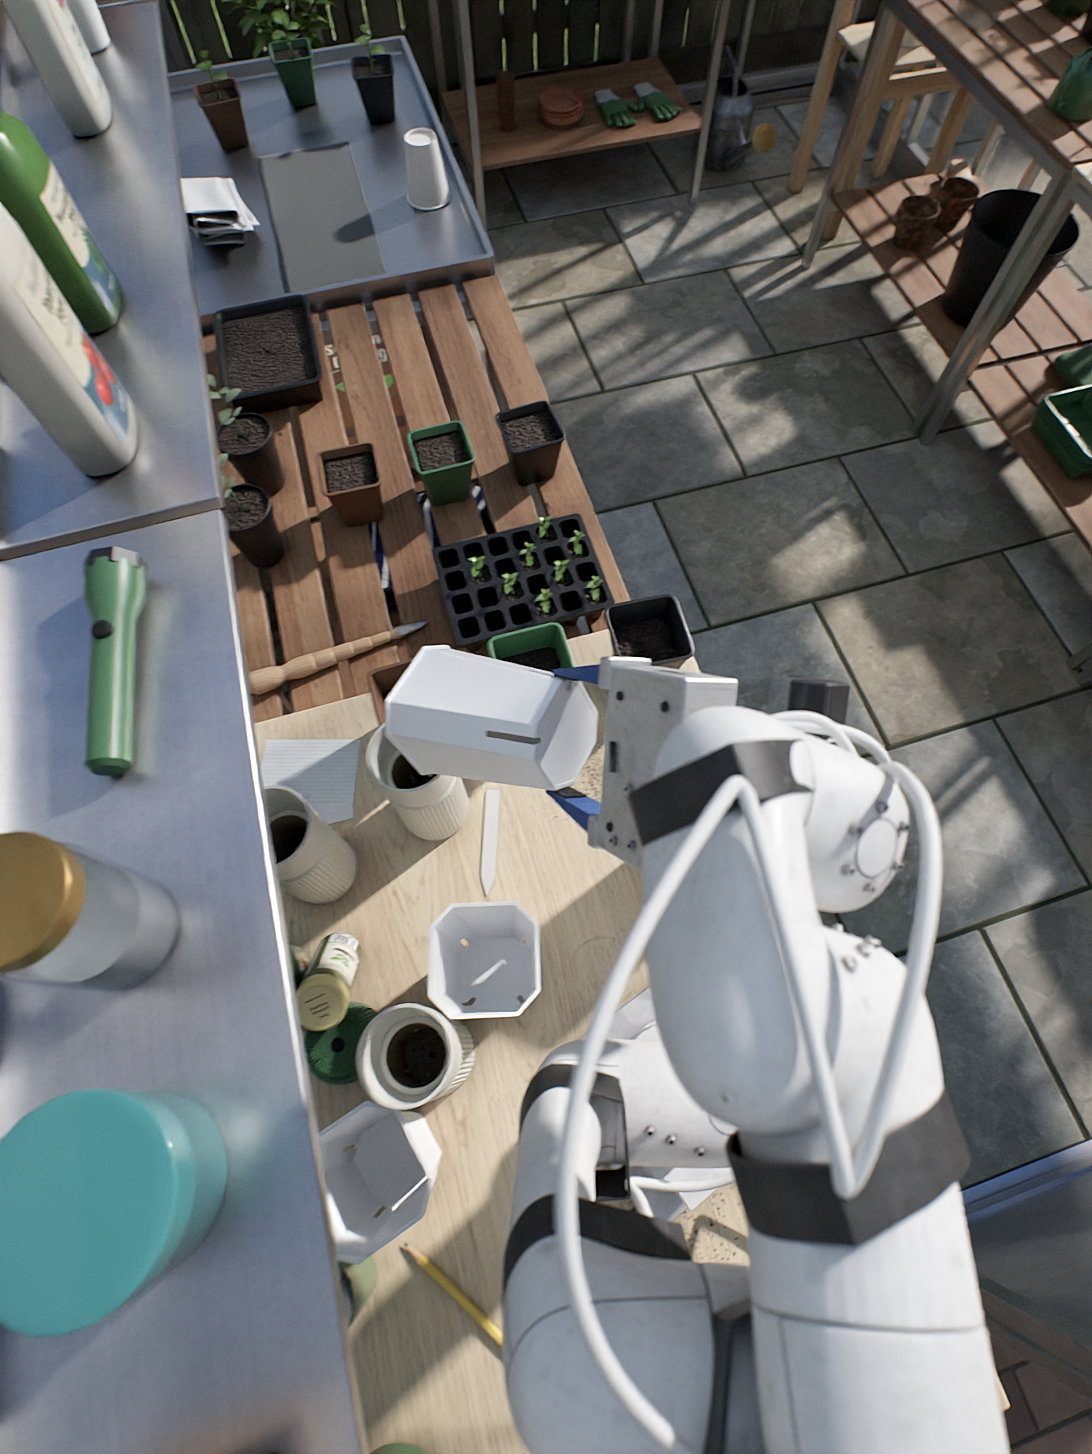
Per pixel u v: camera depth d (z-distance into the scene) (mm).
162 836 485
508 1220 707
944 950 1676
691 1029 269
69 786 499
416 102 1671
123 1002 443
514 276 2620
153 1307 381
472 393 1290
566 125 2568
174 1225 342
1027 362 2108
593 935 819
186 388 652
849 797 322
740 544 2139
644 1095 487
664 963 290
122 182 779
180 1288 384
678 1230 371
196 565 574
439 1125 741
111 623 516
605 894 837
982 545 2143
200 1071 427
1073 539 2153
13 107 840
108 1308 325
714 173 2882
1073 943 1683
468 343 1342
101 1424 361
